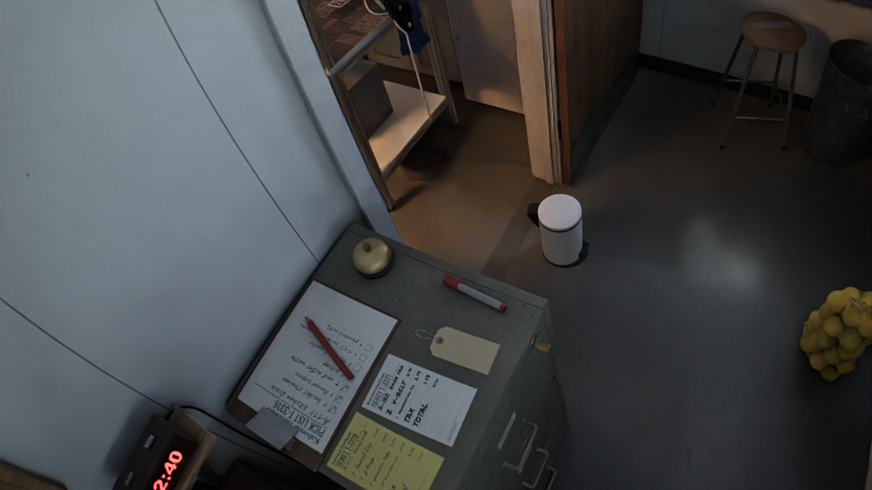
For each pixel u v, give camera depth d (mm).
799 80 2699
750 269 2157
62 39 391
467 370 849
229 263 745
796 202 2395
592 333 1965
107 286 517
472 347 876
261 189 786
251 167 752
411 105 2453
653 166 2528
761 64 2720
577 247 2106
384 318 901
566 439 1694
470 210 2337
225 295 747
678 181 2469
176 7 538
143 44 506
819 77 2635
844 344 1606
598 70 2273
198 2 569
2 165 346
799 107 2822
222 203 708
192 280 672
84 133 451
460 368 851
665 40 2839
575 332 1966
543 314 942
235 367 792
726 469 1623
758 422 1731
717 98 2868
